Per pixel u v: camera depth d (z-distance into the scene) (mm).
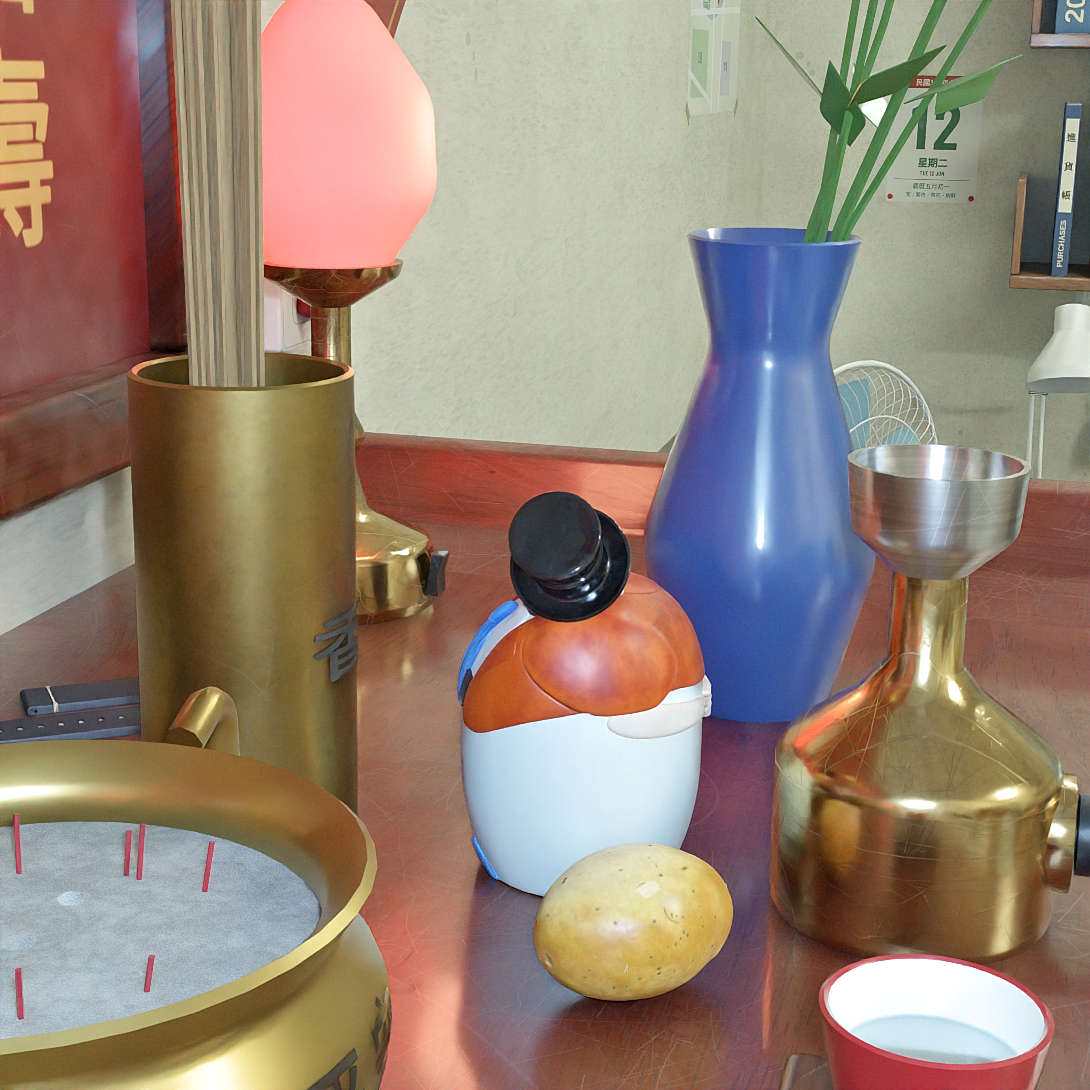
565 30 1839
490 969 563
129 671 828
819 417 751
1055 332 2844
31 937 390
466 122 1547
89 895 409
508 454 1038
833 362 3285
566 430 1977
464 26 1521
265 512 571
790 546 742
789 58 762
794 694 773
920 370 3250
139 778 446
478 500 1032
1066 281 2921
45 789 445
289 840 420
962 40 736
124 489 1003
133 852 431
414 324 1457
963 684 580
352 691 614
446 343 1541
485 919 595
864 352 3267
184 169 581
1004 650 881
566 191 1894
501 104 1642
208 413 561
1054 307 3167
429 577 925
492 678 594
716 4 2648
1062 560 953
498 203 1658
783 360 746
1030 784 565
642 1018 536
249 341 597
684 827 619
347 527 596
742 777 717
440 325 1522
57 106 875
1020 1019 427
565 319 1934
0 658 843
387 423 1413
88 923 395
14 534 897
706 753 742
